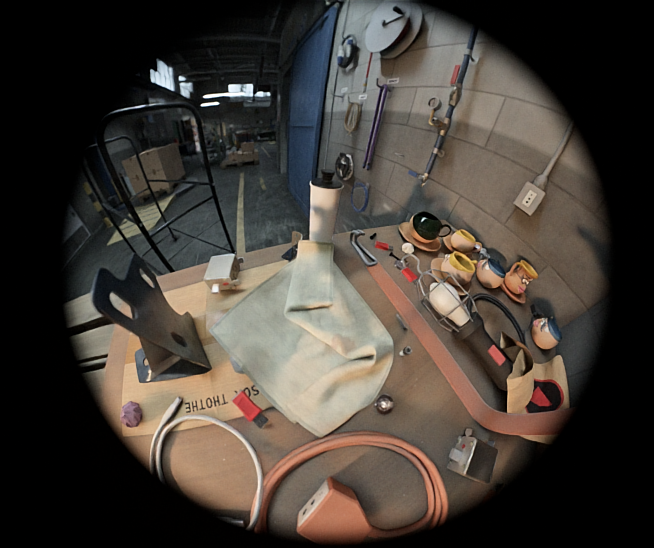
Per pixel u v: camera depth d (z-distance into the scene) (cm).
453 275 27.3
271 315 20.2
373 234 37.4
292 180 233.2
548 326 18.2
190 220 172.2
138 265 8.7
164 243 135.1
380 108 59.3
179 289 19.5
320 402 13.7
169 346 8.4
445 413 13.6
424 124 49.8
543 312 28.8
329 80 88.8
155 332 7.6
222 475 6.5
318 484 7.9
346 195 121.8
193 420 9.3
